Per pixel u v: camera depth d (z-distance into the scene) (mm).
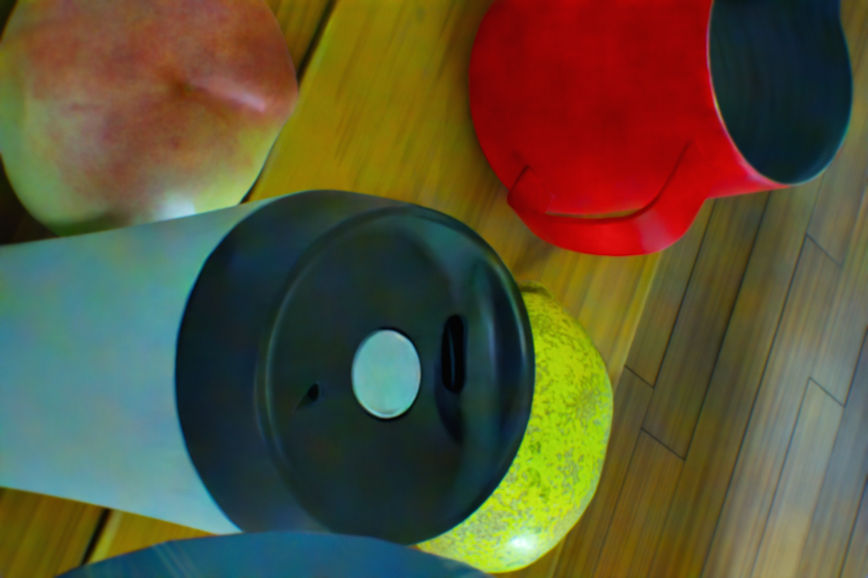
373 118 559
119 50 414
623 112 539
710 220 1865
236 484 315
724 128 518
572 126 556
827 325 2014
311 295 314
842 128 565
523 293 543
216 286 316
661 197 518
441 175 580
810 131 575
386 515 323
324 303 316
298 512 312
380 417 329
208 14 425
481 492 336
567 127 557
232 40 428
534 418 511
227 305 312
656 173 549
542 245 613
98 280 355
